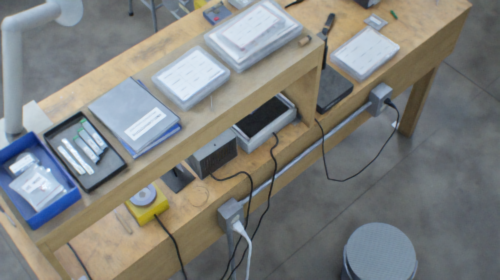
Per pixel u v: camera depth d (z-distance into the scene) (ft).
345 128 6.767
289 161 6.217
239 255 8.226
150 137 4.338
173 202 5.530
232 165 5.764
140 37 10.691
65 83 10.070
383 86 6.564
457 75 10.115
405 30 6.818
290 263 8.152
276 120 5.842
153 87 4.729
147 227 5.382
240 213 5.768
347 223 8.501
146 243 5.290
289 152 6.054
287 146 5.910
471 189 8.813
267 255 8.223
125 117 4.446
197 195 5.572
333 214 8.587
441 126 9.503
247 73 4.809
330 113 6.142
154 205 5.284
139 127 4.391
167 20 10.941
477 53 10.408
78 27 10.850
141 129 4.381
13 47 4.550
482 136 9.372
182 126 4.503
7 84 4.652
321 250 8.261
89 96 6.280
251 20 4.913
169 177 5.659
